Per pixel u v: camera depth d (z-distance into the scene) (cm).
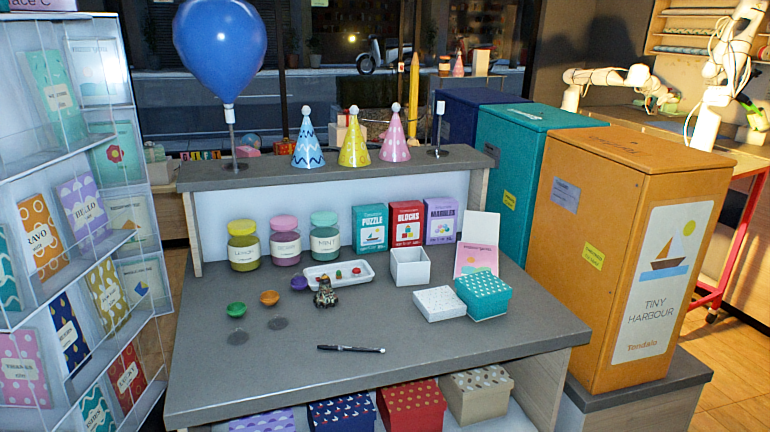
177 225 314.6
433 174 146.7
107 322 106.2
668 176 99.2
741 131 260.1
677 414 135.2
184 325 108.3
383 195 144.4
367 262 137.4
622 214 105.6
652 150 110.1
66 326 94.7
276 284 125.4
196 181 117.5
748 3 211.4
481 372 133.3
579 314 123.0
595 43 419.0
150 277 154.1
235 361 97.5
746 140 259.2
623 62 391.4
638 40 375.0
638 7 371.9
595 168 112.1
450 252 144.2
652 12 360.2
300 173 124.9
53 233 90.1
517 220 146.7
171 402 87.0
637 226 102.3
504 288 111.9
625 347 117.5
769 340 243.8
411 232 144.4
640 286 110.2
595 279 116.0
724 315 263.6
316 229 139.6
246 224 129.1
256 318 111.3
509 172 148.3
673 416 135.0
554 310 116.7
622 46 390.7
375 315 113.3
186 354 99.2
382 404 130.7
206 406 86.3
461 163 137.3
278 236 134.8
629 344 117.5
